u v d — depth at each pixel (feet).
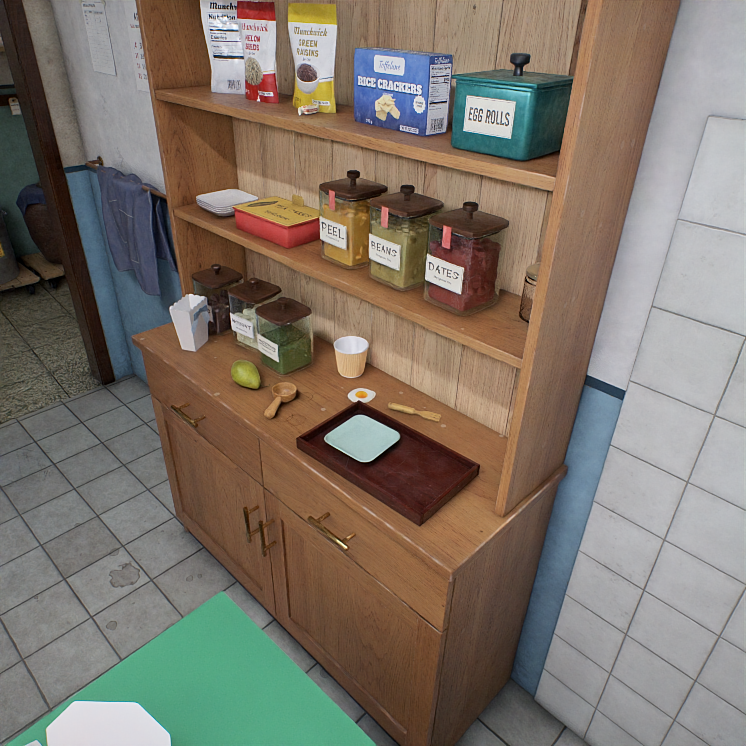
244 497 5.310
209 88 4.947
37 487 7.622
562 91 2.933
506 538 3.945
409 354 4.867
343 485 3.964
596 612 4.490
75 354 10.420
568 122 2.542
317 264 4.269
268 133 5.099
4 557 6.674
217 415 5.003
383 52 3.410
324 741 2.753
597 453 3.985
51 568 6.561
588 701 4.921
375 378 5.084
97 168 7.431
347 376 5.070
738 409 3.209
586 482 4.138
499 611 4.492
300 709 2.874
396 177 4.271
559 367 3.430
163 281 7.798
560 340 3.285
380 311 4.924
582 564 4.412
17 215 12.882
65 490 7.587
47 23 7.218
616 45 2.480
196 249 5.645
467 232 3.347
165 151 5.065
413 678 4.270
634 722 4.634
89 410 9.041
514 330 3.478
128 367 9.835
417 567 3.703
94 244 8.653
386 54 3.398
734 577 3.587
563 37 3.116
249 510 5.040
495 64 3.440
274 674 3.019
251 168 5.454
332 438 4.301
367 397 4.816
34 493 7.530
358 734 2.782
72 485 7.666
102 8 6.358
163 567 6.604
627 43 2.538
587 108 2.512
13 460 8.048
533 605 5.001
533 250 3.705
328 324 5.500
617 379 3.682
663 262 3.229
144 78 6.270
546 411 3.557
